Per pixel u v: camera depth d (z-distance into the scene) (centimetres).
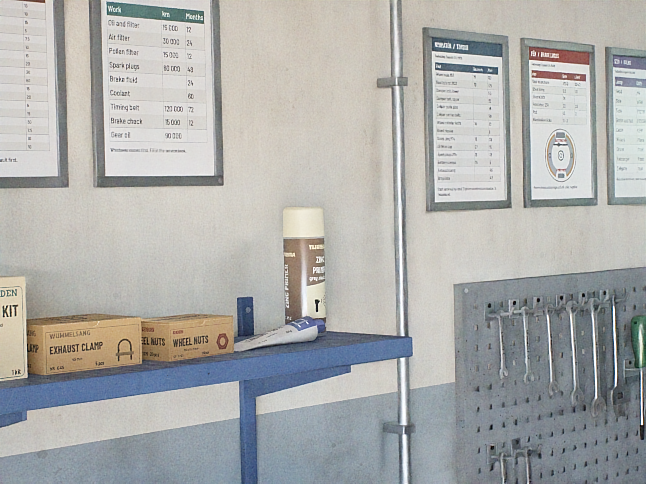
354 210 245.5
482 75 269.4
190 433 219.8
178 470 218.1
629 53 304.0
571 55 289.8
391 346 214.7
